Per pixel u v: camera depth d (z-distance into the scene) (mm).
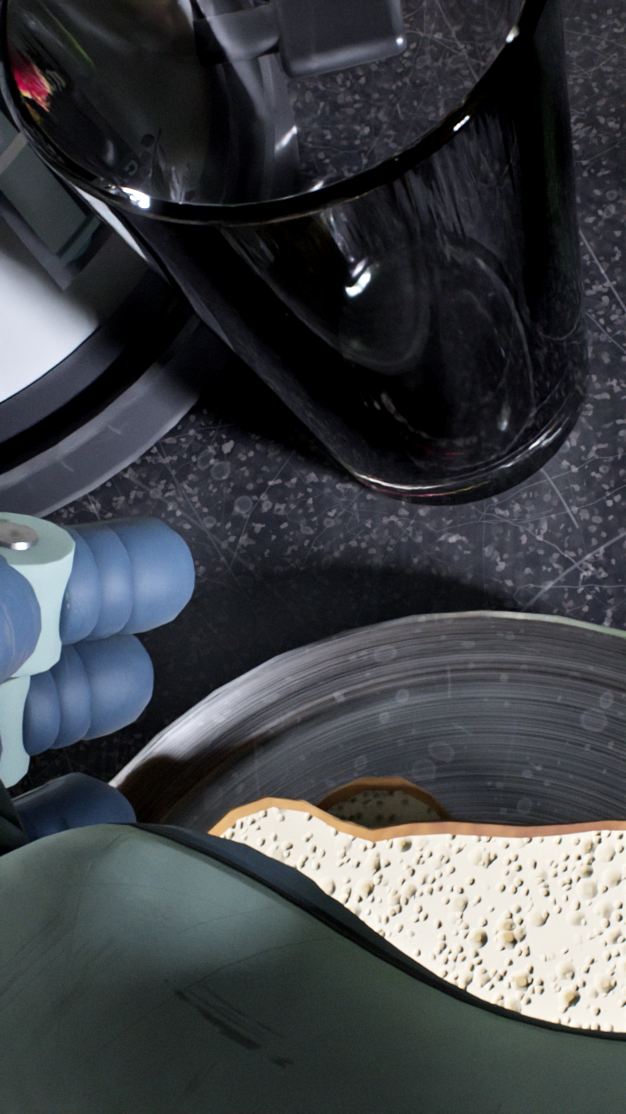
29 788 431
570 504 424
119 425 438
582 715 405
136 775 410
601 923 363
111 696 202
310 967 121
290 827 384
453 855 374
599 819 396
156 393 439
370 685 417
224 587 437
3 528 186
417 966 126
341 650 409
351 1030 118
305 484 441
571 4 469
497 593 421
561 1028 121
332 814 396
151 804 416
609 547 418
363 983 121
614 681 404
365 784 396
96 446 438
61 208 400
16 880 128
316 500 439
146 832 130
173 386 442
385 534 432
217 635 433
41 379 429
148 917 123
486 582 422
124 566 189
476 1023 120
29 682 197
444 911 371
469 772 406
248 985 120
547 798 401
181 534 444
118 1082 119
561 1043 117
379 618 425
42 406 437
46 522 190
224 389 455
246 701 413
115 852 127
